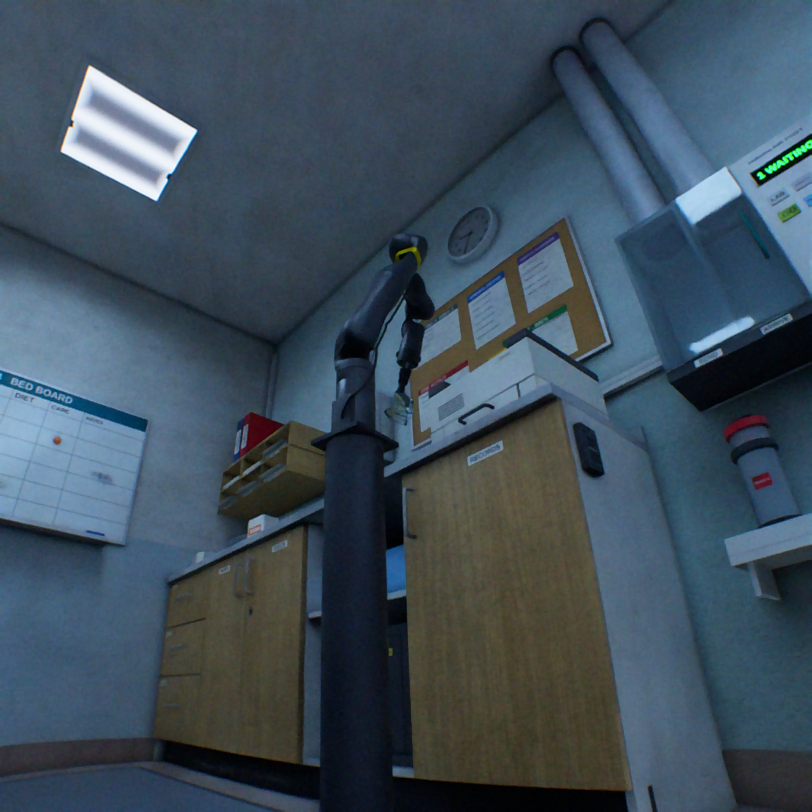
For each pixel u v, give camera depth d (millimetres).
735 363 1137
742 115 1509
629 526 1122
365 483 1034
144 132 2310
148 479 2747
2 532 2128
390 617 1609
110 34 1931
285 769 1484
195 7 1875
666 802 785
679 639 1080
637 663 906
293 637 1573
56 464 2410
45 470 2360
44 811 1208
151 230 2841
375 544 981
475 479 1230
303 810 1192
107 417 2705
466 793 1008
